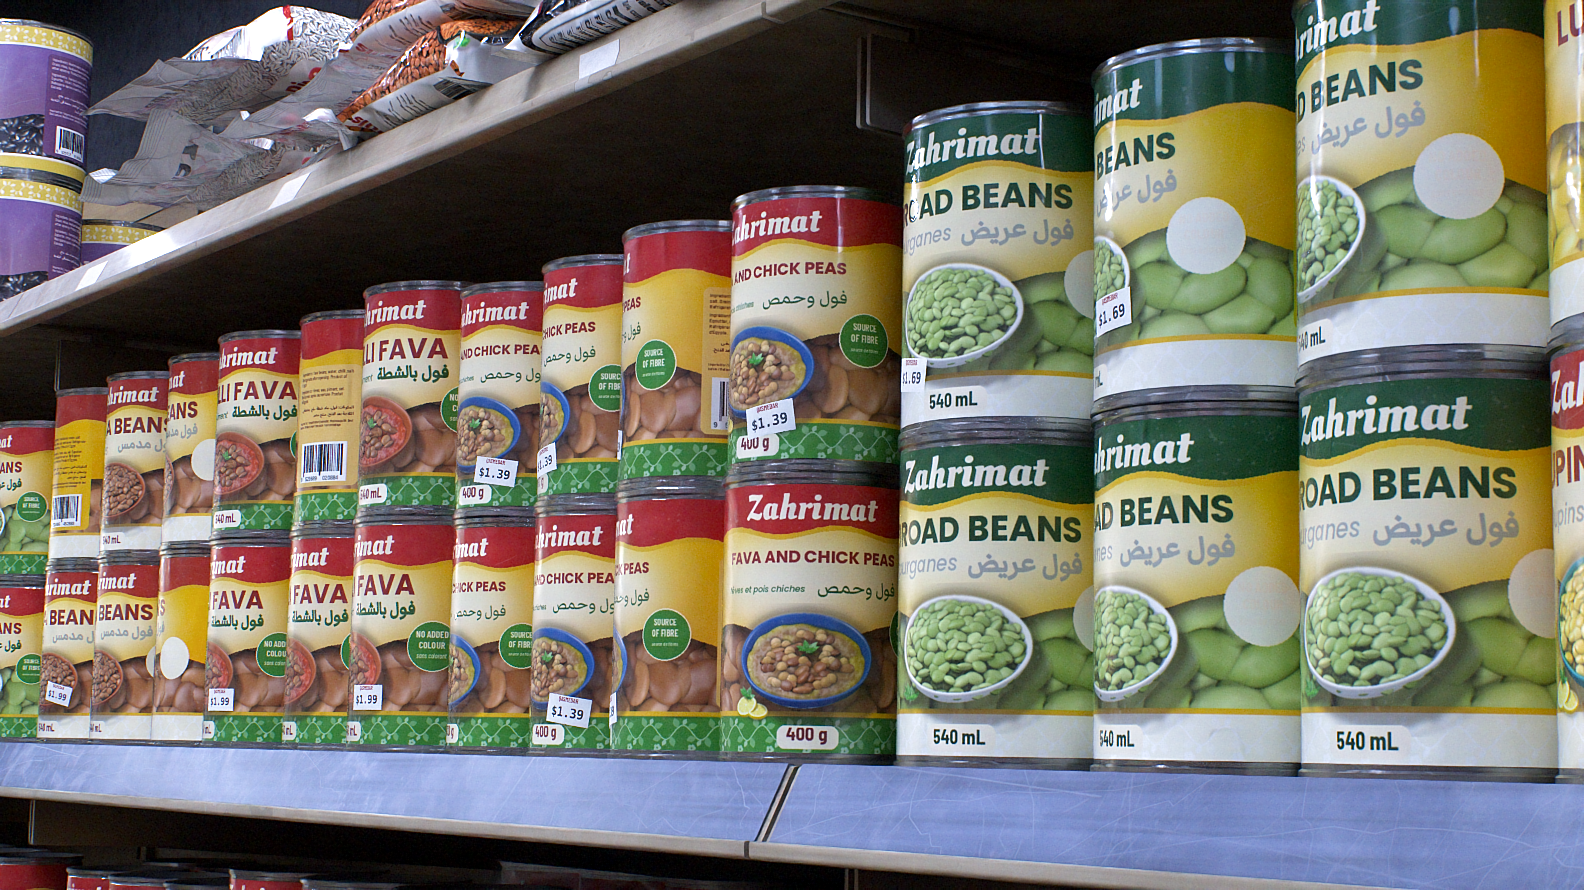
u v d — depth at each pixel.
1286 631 0.742
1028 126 0.841
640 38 0.987
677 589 0.968
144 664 1.478
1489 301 0.670
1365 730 0.668
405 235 1.332
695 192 1.216
